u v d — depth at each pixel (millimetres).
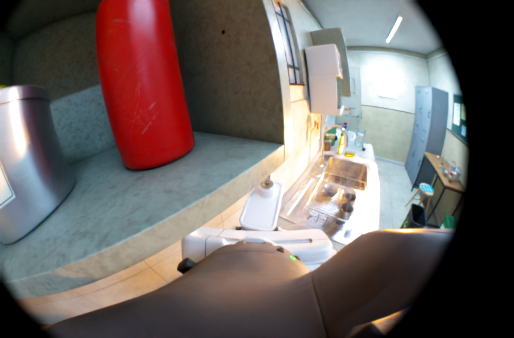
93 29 146
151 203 68
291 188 868
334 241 435
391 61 1067
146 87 88
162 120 101
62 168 83
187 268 77
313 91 827
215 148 131
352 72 1503
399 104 1274
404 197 928
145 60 82
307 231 161
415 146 1000
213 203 73
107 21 61
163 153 106
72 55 140
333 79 680
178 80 110
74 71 154
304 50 775
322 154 982
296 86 719
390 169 1590
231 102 142
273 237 161
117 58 74
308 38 836
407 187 1013
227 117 155
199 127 208
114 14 59
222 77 137
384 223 871
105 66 76
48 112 72
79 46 142
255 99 119
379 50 1185
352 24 891
